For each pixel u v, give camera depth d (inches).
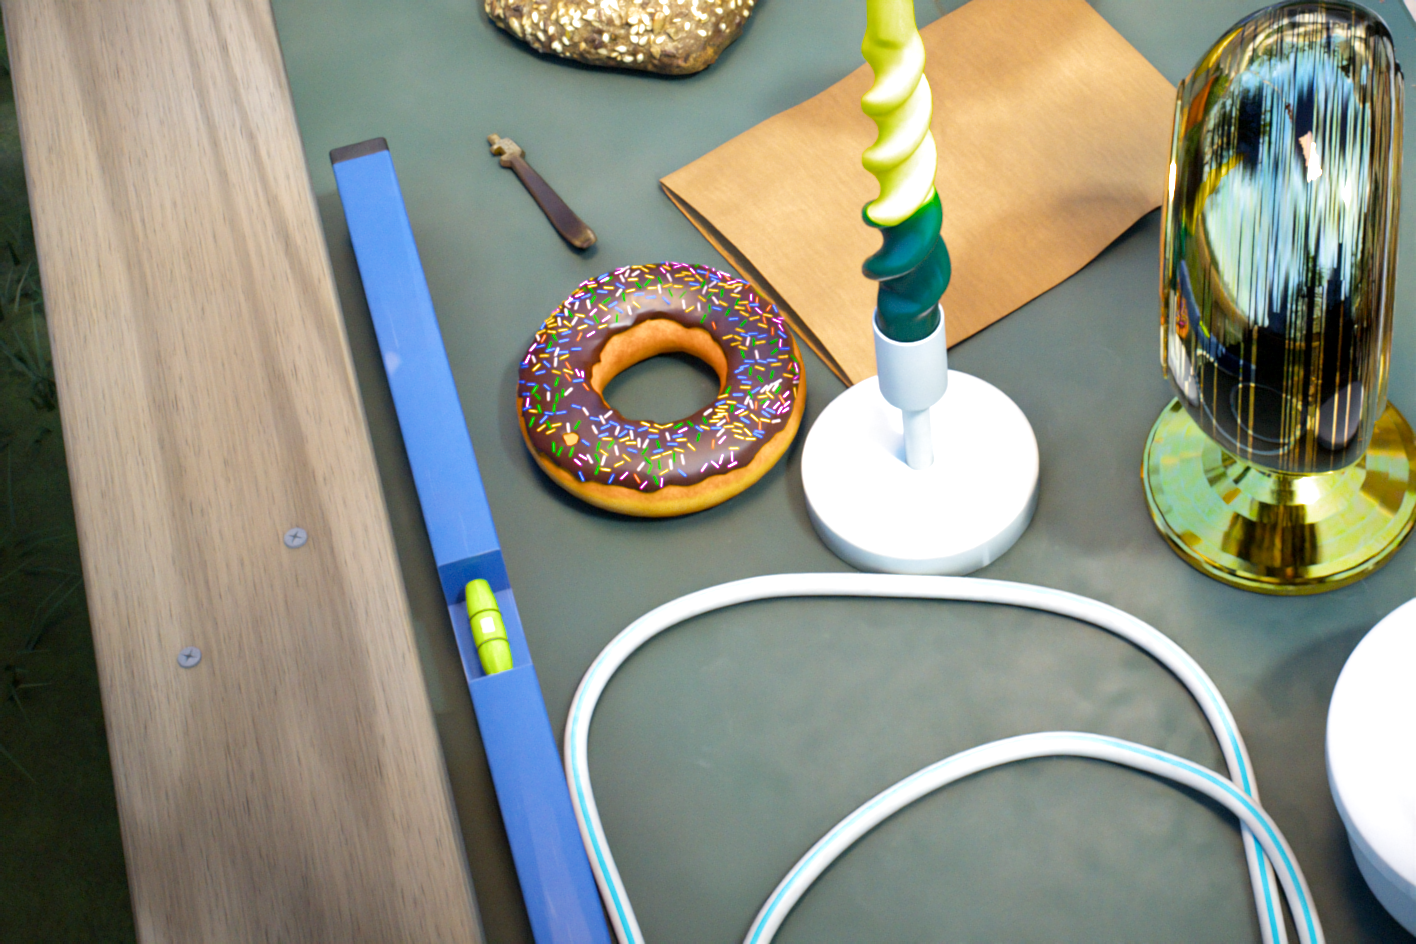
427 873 34.55
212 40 43.37
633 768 42.52
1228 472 44.50
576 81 51.17
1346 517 44.08
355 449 38.52
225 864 34.76
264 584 37.24
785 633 43.84
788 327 47.50
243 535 37.73
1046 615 43.81
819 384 46.74
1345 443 39.48
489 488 45.78
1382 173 38.51
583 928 38.70
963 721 42.74
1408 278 47.50
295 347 39.64
